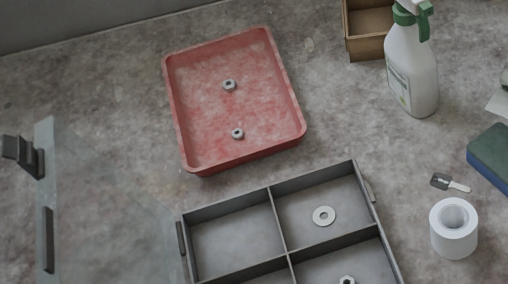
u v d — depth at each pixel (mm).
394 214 949
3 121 1163
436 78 1005
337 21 1210
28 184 1069
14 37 1245
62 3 1217
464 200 890
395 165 1000
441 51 1131
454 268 887
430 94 1015
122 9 1252
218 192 1012
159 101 1145
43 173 722
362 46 1111
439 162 994
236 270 888
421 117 1044
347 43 1110
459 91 1072
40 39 1259
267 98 1111
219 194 1009
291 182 972
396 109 1066
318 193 981
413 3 887
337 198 972
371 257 907
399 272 856
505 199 941
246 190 1008
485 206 938
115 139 1104
